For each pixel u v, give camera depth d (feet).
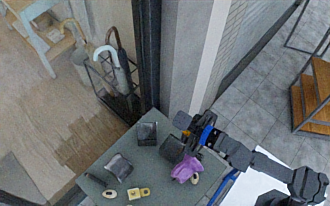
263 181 3.371
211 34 3.172
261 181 3.371
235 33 4.026
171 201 3.013
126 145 3.371
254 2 4.565
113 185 3.085
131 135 3.449
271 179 3.386
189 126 2.231
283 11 8.150
